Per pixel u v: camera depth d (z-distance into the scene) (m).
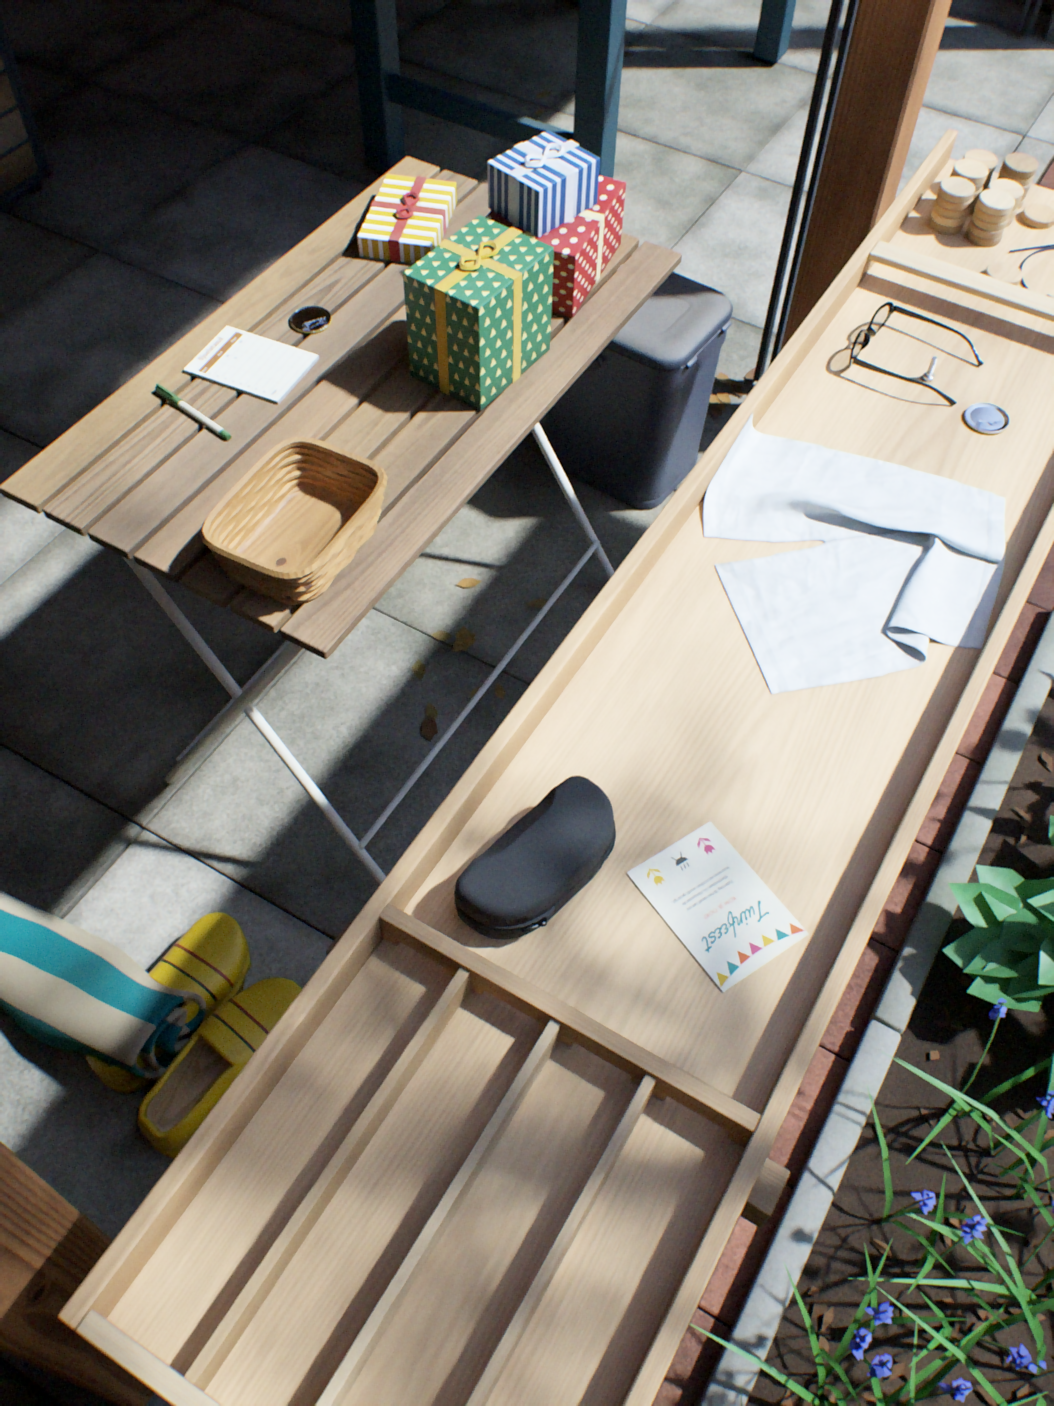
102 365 2.741
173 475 1.512
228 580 1.411
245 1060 1.719
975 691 1.265
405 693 2.215
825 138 2.248
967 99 3.522
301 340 1.685
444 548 2.430
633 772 1.251
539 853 1.121
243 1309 0.913
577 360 1.661
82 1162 1.717
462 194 1.895
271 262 2.985
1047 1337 1.592
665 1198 1.004
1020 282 1.767
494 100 3.463
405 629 2.304
